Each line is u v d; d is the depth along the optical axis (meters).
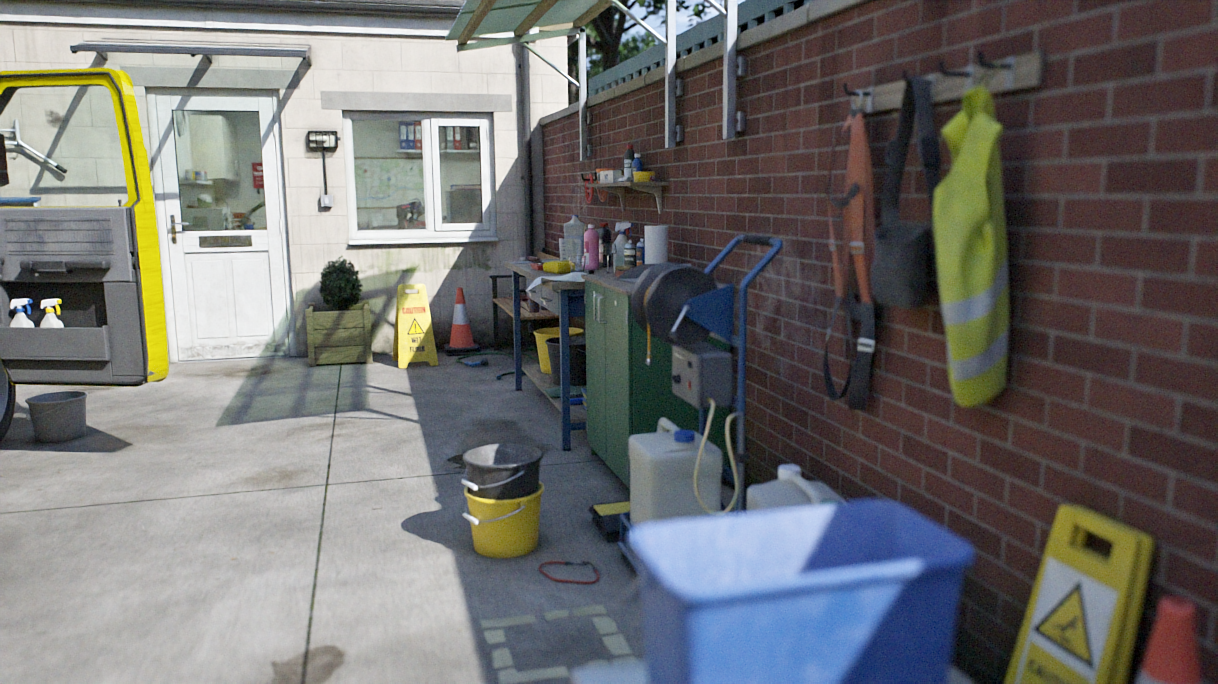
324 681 2.422
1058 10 1.954
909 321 2.551
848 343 2.883
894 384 2.641
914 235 2.396
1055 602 1.944
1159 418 1.756
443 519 3.617
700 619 1.213
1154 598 1.789
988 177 2.083
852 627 1.281
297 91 6.962
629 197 5.159
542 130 7.499
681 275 2.859
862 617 1.282
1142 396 1.792
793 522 1.491
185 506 3.797
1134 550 1.783
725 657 1.236
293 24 6.855
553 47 7.418
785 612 1.245
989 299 2.060
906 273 2.333
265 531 3.506
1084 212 1.912
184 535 3.473
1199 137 1.642
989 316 2.070
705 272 2.879
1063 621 1.916
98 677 2.453
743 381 2.860
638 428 3.740
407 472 4.231
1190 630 1.495
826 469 3.066
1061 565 1.945
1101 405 1.894
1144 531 1.804
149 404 5.662
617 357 3.843
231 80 6.827
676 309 2.868
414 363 6.944
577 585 2.999
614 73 9.503
